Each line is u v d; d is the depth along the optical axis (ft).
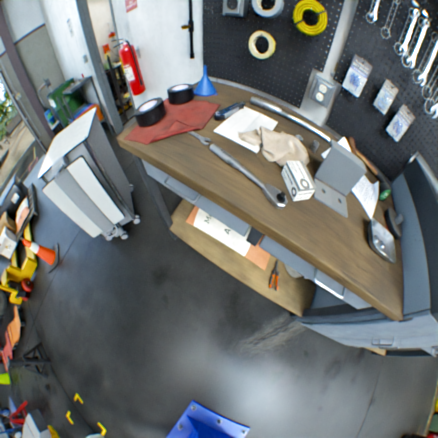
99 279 3.388
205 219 3.325
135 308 3.204
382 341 1.186
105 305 3.097
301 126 1.800
